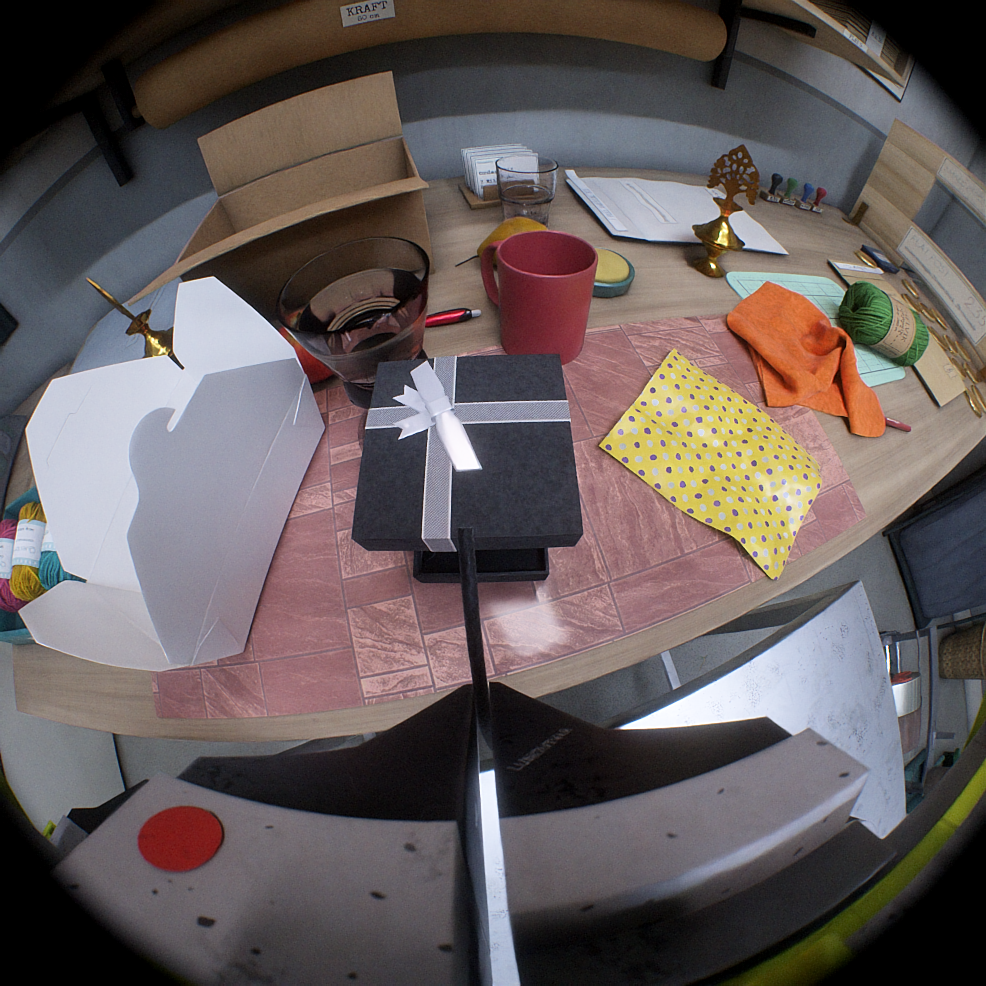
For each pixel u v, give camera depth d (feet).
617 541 0.874
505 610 0.816
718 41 0.746
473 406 0.549
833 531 0.855
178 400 0.890
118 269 1.380
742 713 0.823
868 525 0.859
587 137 1.686
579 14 0.716
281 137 1.029
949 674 2.456
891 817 0.514
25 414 1.442
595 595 0.824
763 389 1.056
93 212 0.965
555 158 1.806
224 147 0.949
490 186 1.466
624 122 1.594
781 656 0.879
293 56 0.683
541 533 0.469
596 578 0.840
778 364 1.009
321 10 0.524
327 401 1.068
